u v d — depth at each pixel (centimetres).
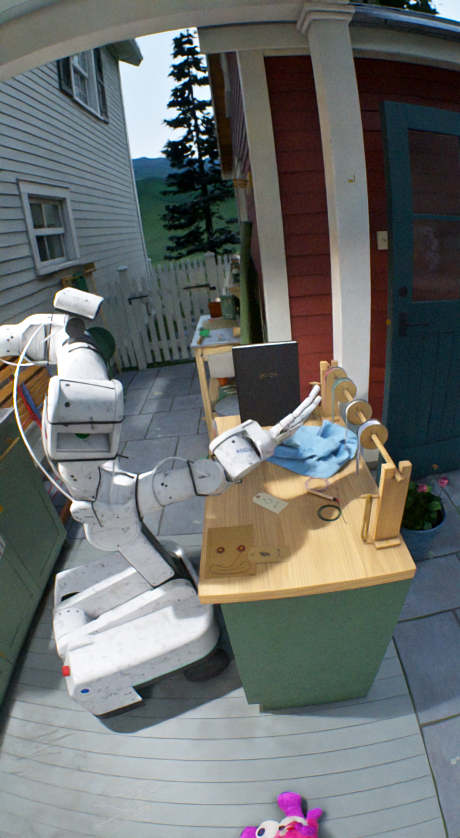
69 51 87.9
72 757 95.4
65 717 110.1
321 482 103.2
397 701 106.1
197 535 198.4
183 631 108.7
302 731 103.0
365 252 120.8
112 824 73.7
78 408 63.2
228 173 492.5
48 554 170.1
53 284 298.4
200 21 85.4
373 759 88.9
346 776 85.5
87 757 96.1
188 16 81.0
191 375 410.1
